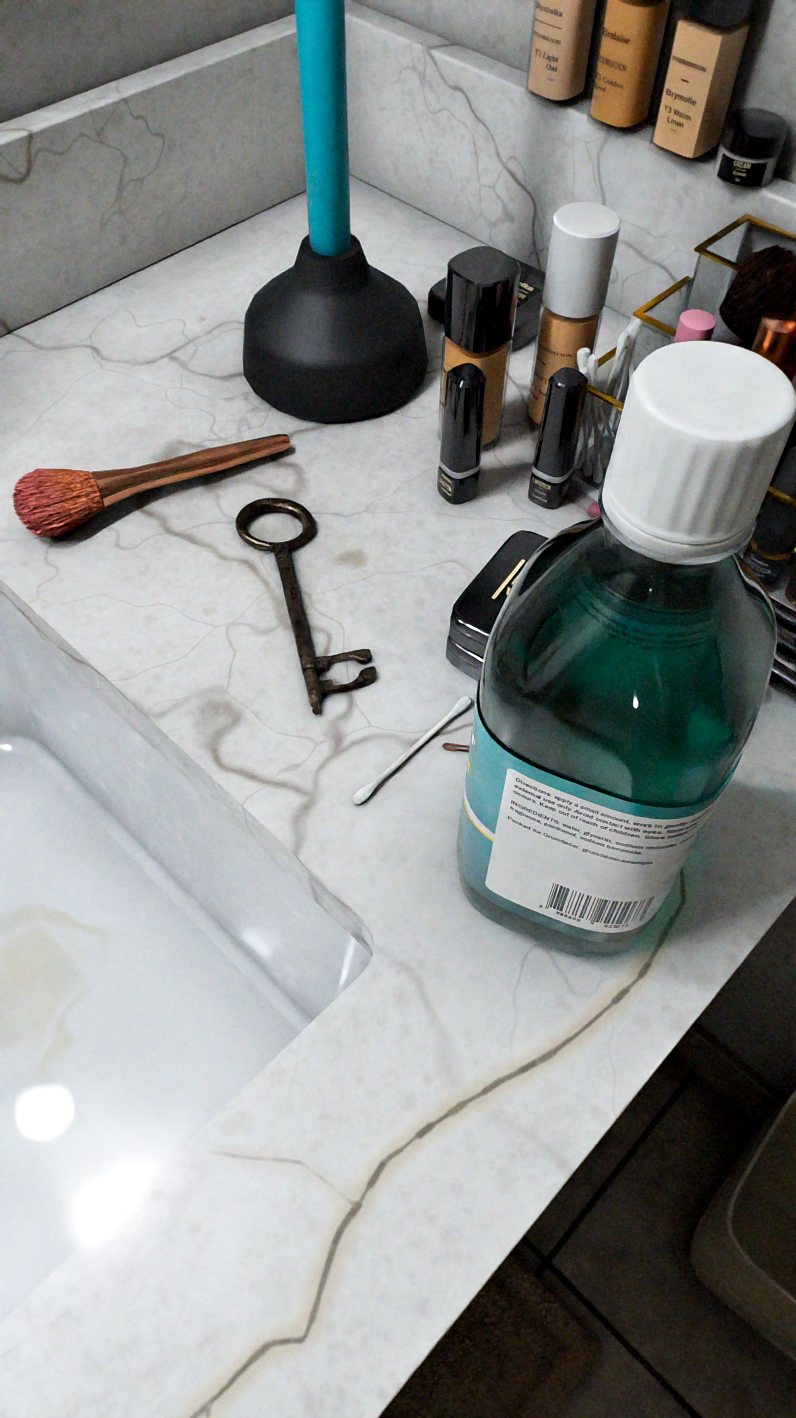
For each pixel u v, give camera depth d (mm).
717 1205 949
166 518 511
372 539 504
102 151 576
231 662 456
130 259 632
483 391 469
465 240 671
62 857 590
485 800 318
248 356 558
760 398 216
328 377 534
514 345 593
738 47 490
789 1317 890
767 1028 1058
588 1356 1048
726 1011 1100
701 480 216
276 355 536
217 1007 539
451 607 478
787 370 481
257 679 451
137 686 448
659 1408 1038
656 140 530
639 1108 1213
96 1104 509
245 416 559
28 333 602
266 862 450
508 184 625
